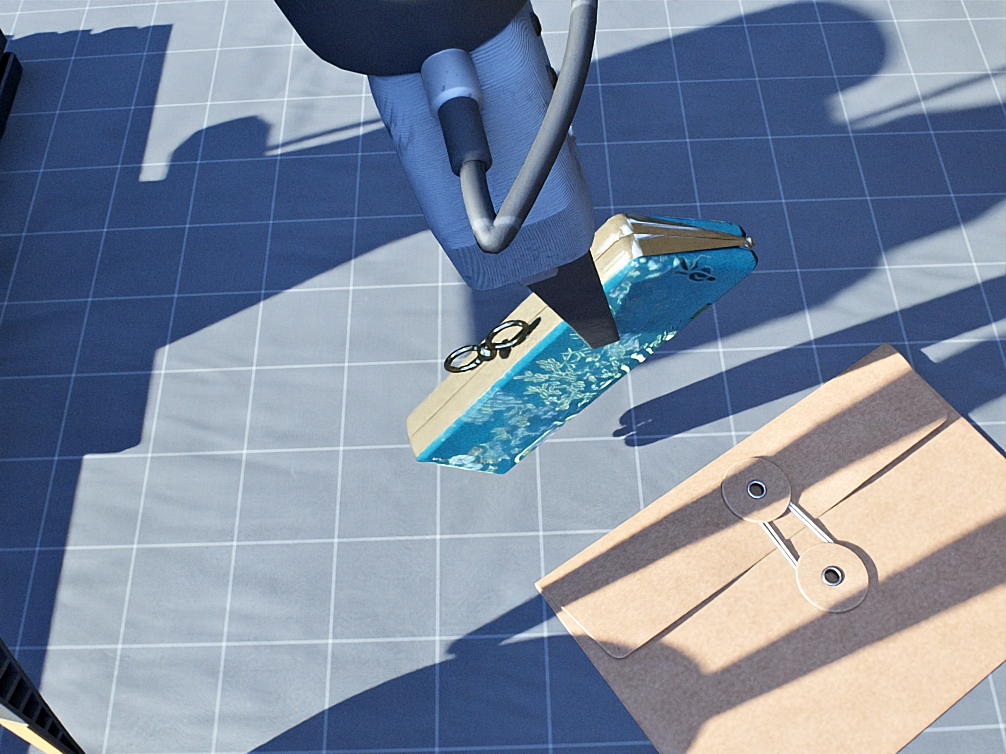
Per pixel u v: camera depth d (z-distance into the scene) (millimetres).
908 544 484
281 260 585
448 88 203
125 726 456
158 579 491
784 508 492
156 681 466
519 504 504
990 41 654
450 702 457
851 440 508
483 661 466
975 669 453
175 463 522
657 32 667
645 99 637
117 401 542
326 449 523
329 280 576
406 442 523
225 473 518
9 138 642
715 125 624
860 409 516
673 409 527
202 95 654
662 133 623
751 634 466
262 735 453
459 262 231
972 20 665
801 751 439
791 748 440
